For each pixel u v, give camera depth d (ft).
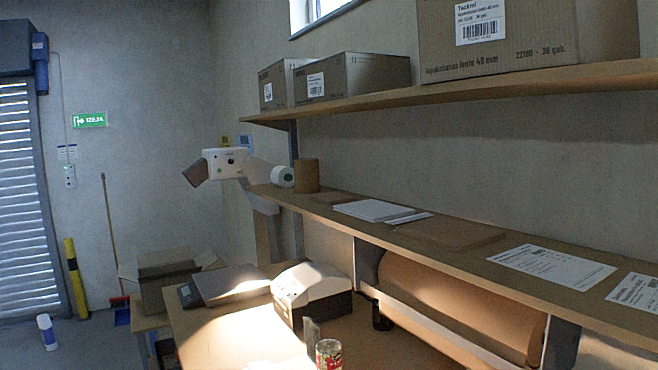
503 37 1.726
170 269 7.244
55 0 9.312
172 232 11.907
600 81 1.498
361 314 4.610
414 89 2.372
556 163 2.574
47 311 9.949
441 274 2.940
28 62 8.293
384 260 3.516
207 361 3.716
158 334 8.702
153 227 11.590
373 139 4.607
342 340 4.044
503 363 2.212
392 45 4.048
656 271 1.807
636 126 2.017
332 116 5.420
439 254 2.493
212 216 12.512
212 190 12.417
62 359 8.072
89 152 10.404
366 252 3.697
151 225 11.553
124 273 6.356
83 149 10.308
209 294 4.972
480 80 1.908
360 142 4.868
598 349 2.349
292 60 4.468
